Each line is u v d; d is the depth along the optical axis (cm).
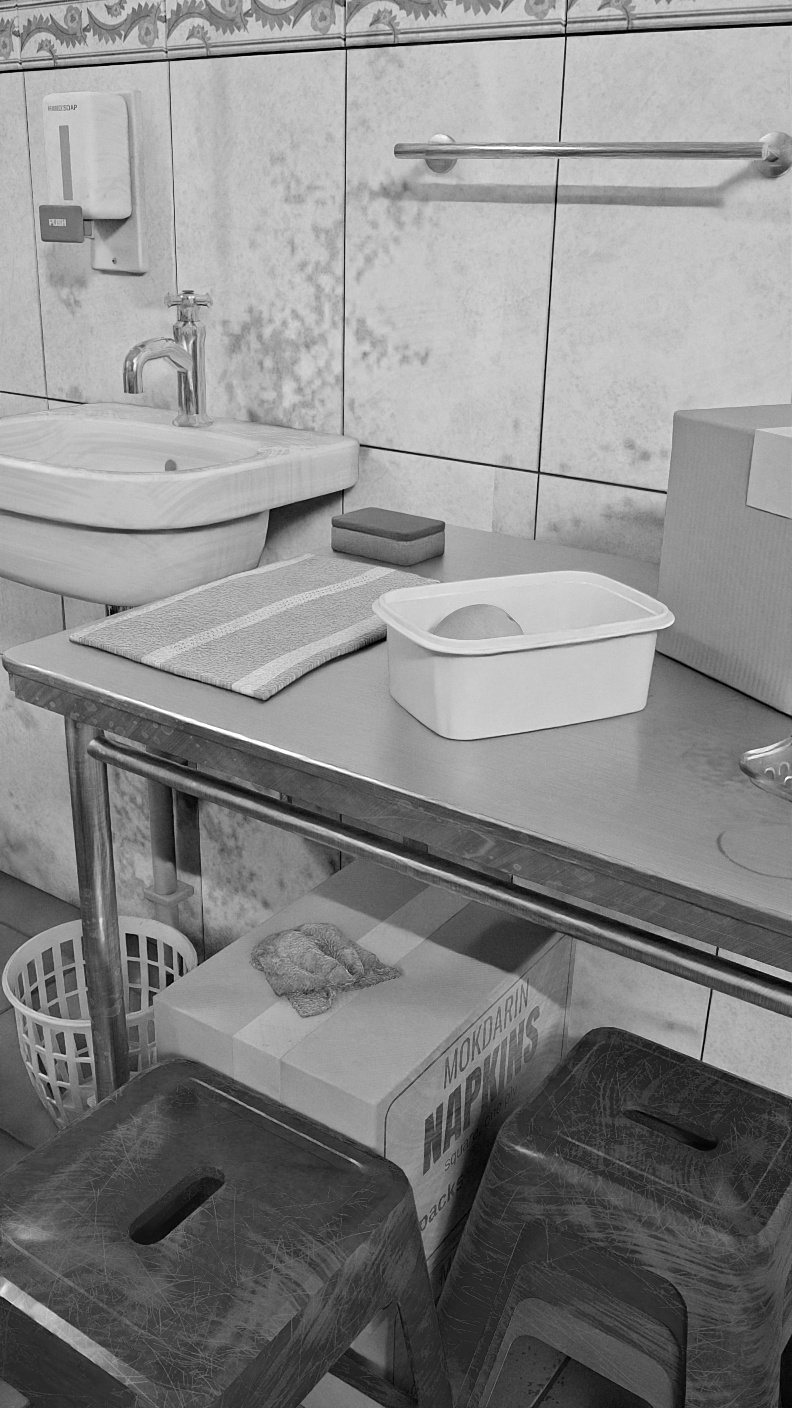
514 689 77.0
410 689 80.0
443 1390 89.7
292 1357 73.0
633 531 121.0
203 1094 90.9
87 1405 70.5
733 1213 88.1
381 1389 99.9
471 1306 98.6
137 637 92.7
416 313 127.9
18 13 147.1
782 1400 115.5
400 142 123.1
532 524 127.4
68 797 188.8
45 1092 141.4
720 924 61.4
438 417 130.1
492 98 116.1
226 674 85.7
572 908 71.7
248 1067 98.7
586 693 79.5
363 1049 97.6
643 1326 91.5
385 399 133.3
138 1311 72.6
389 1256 81.0
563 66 111.5
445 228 123.1
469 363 126.0
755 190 104.8
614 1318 92.8
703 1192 89.8
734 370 110.5
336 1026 100.2
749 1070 131.6
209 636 93.2
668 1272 87.9
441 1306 101.4
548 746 76.8
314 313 135.4
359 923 114.7
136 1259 76.2
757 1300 85.6
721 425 83.2
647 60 106.7
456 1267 99.9
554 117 113.2
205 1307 73.0
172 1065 93.7
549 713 78.8
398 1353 106.7
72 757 93.2
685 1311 88.4
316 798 75.4
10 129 154.0
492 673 75.9
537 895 72.9
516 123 115.5
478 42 115.3
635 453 118.4
